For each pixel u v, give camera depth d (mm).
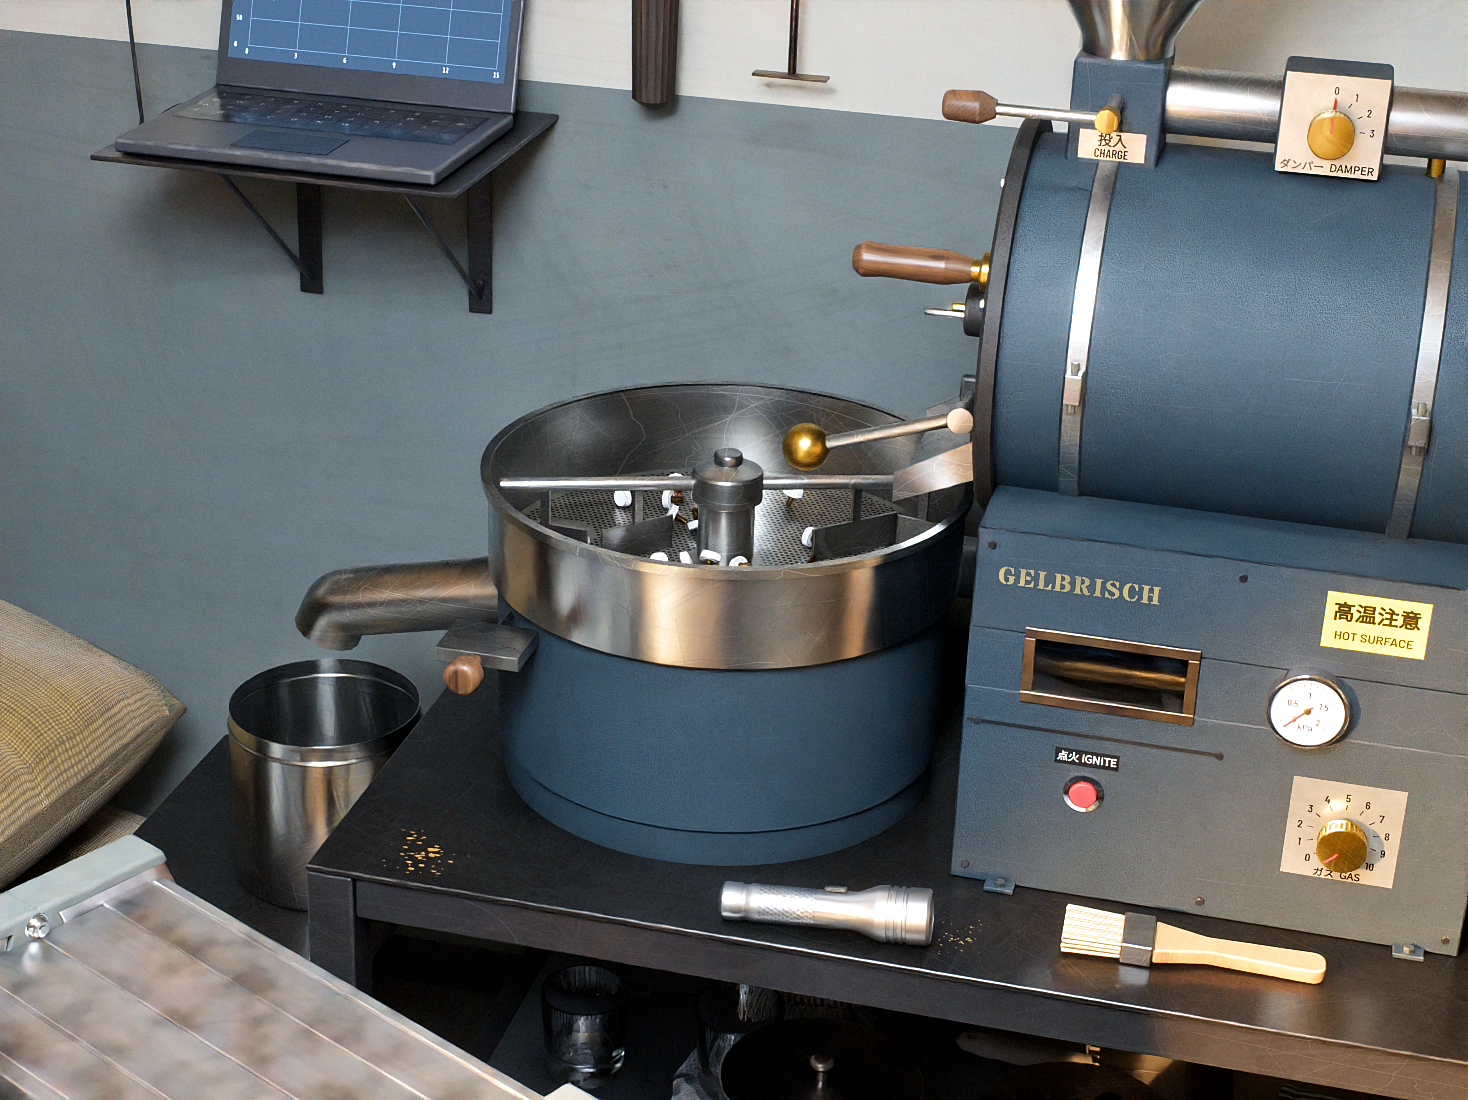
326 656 2664
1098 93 1859
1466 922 1960
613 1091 2398
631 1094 2395
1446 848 1879
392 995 2781
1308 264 1803
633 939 1933
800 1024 2213
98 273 2548
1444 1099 1810
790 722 1948
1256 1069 1840
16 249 2560
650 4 2223
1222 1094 2425
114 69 2452
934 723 2090
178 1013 1459
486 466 2040
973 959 1887
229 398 2568
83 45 2450
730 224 2356
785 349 2393
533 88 2351
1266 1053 1832
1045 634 1888
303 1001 1474
